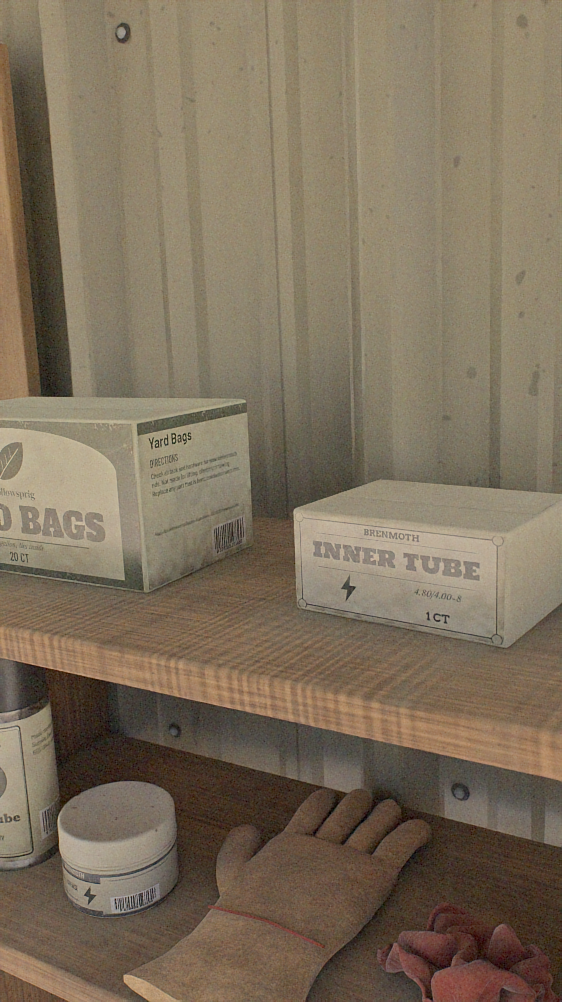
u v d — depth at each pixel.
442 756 0.760
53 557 0.593
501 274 0.649
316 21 0.687
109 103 0.795
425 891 0.635
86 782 0.808
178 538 0.582
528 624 0.462
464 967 0.499
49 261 0.871
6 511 0.608
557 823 0.719
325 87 0.694
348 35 0.662
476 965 0.497
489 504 0.492
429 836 0.681
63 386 0.894
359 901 0.594
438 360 0.690
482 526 0.445
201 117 0.754
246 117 0.733
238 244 0.761
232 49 0.727
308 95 0.702
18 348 0.842
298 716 0.415
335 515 0.488
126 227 0.816
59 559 0.591
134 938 0.600
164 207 0.786
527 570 0.454
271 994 0.519
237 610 0.519
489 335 0.668
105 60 0.787
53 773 0.695
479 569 0.442
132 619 0.512
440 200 0.665
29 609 0.538
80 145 0.791
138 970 0.548
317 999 0.540
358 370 0.707
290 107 0.708
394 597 0.475
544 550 0.472
